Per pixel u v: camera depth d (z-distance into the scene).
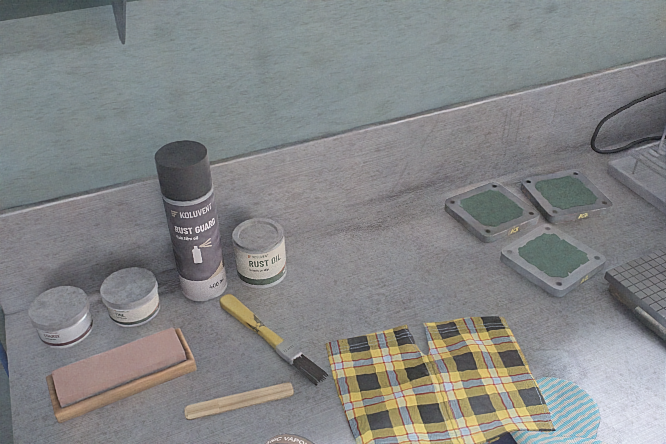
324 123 0.980
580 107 1.159
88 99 0.819
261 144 0.956
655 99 1.229
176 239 0.881
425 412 0.785
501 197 1.102
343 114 0.985
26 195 0.856
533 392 0.804
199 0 0.806
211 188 0.860
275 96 0.922
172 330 0.859
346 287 0.961
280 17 0.860
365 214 1.095
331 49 0.916
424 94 1.025
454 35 0.986
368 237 1.050
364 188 1.061
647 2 1.107
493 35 1.016
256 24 0.852
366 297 0.944
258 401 0.802
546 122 1.146
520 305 0.928
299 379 0.832
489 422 0.772
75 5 0.753
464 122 1.069
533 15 1.025
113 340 0.887
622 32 1.122
